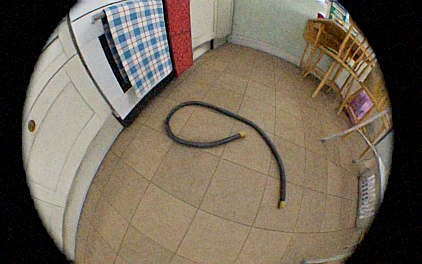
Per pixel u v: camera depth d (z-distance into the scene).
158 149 0.441
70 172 0.191
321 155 0.411
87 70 0.185
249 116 0.530
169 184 0.371
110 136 0.430
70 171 0.191
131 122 0.509
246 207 0.329
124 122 0.463
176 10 0.268
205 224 0.303
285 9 0.513
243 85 0.664
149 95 0.564
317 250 0.154
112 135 0.441
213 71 0.751
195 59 0.880
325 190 0.314
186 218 0.312
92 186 0.327
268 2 0.539
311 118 0.544
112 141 0.448
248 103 0.577
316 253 0.146
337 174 0.340
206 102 0.575
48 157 0.095
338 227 0.173
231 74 0.733
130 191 0.345
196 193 0.358
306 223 0.257
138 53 0.267
